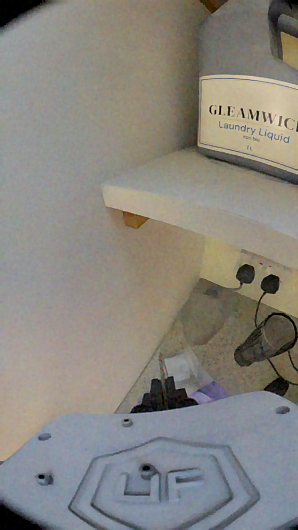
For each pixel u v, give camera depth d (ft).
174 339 1.508
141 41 0.170
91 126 0.248
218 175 0.352
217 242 1.520
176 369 1.265
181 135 0.528
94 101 0.217
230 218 0.245
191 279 1.577
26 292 0.266
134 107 0.303
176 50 0.257
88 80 0.175
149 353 1.270
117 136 0.314
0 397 0.206
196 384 1.123
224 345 1.441
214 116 0.349
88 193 0.325
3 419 0.197
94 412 0.727
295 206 0.266
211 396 1.091
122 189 0.318
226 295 1.802
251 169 0.404
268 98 0.229
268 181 0.346
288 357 1.274
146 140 0.398
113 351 0.697
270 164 0.346
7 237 0.202
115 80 0.216
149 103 0.331
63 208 0.286
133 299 0.697
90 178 0.312
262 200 0.272
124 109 0.285
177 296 1.345
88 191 0.322
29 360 0.297
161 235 0.710
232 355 1.370
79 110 0.206
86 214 0.344
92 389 0.630
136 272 0.640
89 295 0.448
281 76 0.166
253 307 1.681
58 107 0.171
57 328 0.369
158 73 0.283
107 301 0.536
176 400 0.273
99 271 0.454
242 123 0.316
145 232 0.592
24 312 0.270
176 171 0.369
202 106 0.354
